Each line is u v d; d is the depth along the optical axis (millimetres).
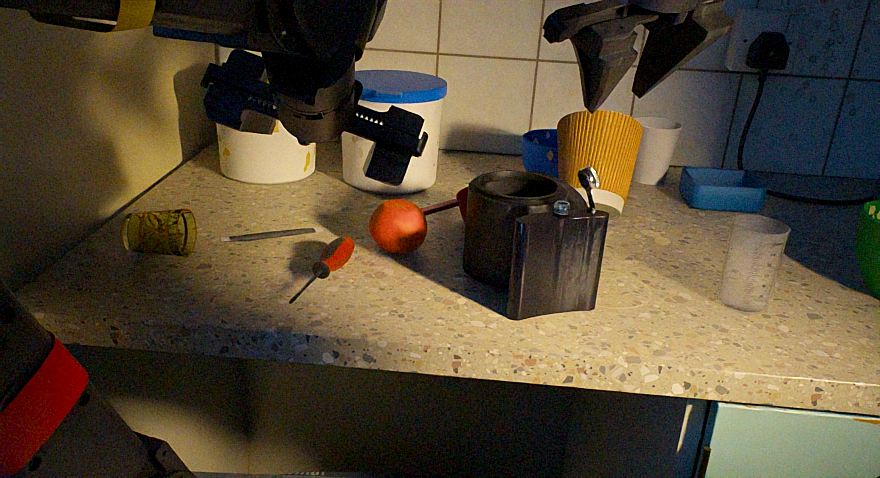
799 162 1164
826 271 835
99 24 324
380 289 735
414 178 987
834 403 636
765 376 631
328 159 1117
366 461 1424
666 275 802
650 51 567
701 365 638
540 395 1341
